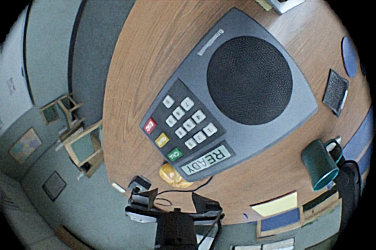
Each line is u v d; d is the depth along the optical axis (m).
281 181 0.223
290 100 0.088
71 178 1.545
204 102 0.151
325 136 0.104
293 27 0.055
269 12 0.063
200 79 0.141
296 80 0.075
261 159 0.210
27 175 0.680
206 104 0.151
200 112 0.154
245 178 0.261
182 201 0.493
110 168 0.592
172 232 0.096
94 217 1.374
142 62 0.180
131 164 0.425
